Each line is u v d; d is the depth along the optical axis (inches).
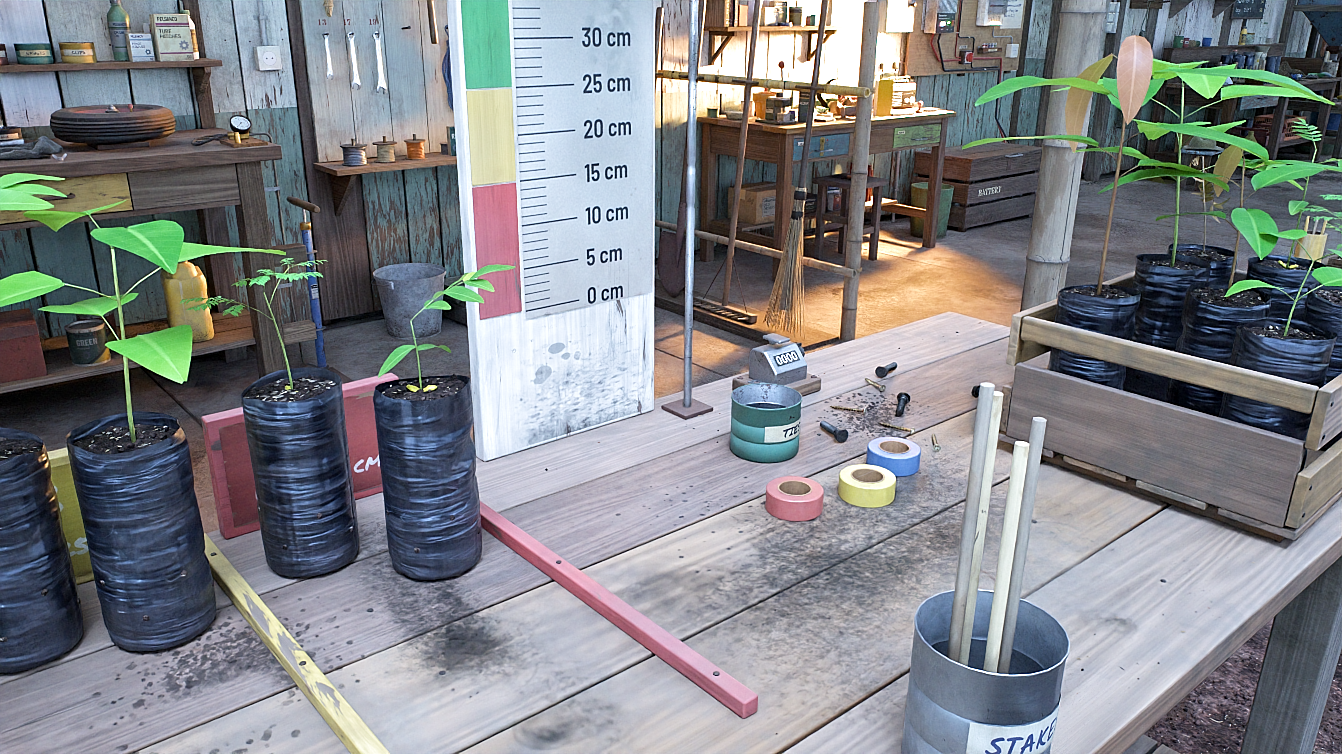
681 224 181.79
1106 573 38.53
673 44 196.91
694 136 48.37
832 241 234.53
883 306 184.56
